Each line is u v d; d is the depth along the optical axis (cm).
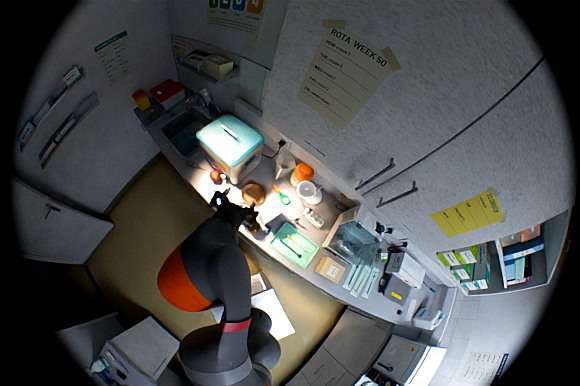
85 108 43.6
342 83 27.4
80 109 39.0
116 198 124.4
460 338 37.6
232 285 18.7
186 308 16.2
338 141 39.6
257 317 67.1
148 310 92.5
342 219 98.4
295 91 35.5
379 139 31.7
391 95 23.2
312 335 134.8
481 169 17.6
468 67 9.9
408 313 88.2
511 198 12.8
